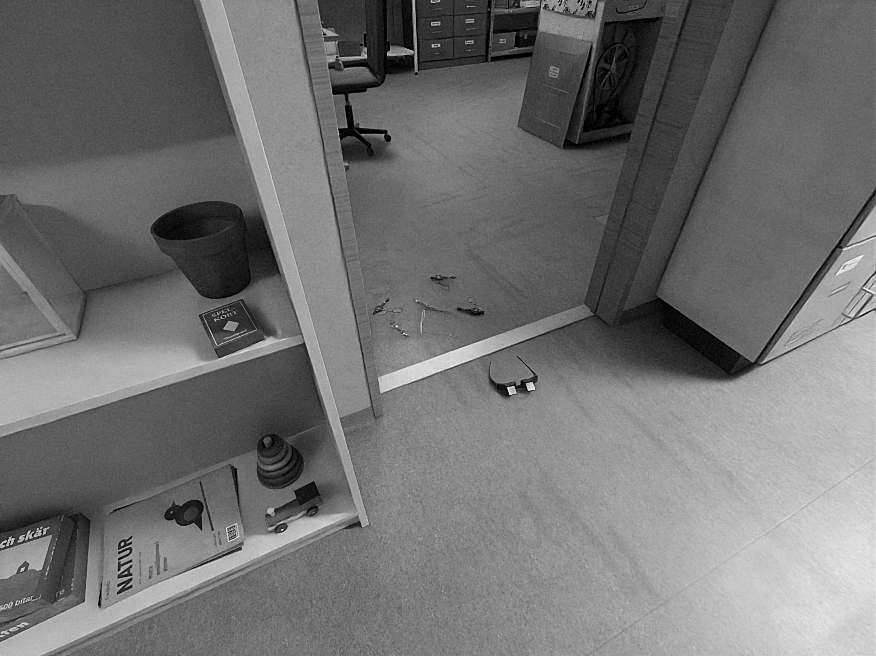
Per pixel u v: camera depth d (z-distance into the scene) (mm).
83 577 894
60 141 591
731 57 1062
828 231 1050
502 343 1544
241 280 697
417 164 2848
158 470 1030
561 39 2839
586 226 2185
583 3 2602
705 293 1403
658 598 938
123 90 587
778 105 1065
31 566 838
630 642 880
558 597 943
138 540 952
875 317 1625
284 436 1153
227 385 967
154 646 887
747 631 891
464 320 1649
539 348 1527
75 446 891
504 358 1493
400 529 1059
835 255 1059
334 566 997
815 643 874
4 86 536
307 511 984
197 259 627
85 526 967
